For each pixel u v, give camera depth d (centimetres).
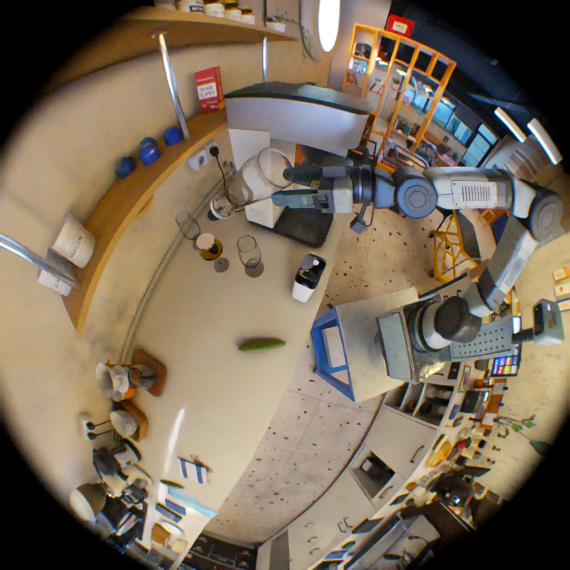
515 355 25.9
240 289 72.6
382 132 179.7
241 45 22.9
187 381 59.9
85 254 22.2
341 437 122.5
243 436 53.5
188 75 24.5
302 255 77.9
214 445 51.0
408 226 197.6
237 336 66.6
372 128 177.7
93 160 19.4
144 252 60.3
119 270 49.7
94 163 20.5
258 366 63.3
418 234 194.6
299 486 100.2
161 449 46.0
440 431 47.6
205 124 39.7
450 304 32.9
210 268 75.2
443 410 69.2
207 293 71.7
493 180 8.8
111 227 26.4
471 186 12.8
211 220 83.4
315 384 140.5
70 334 27.3
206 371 61.7
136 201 28.4
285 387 60.9
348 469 99.4
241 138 39.2
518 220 8.7
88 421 23.2
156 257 68.5
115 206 28.5
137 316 64.9
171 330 66.1
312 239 76.5
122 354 57.9
